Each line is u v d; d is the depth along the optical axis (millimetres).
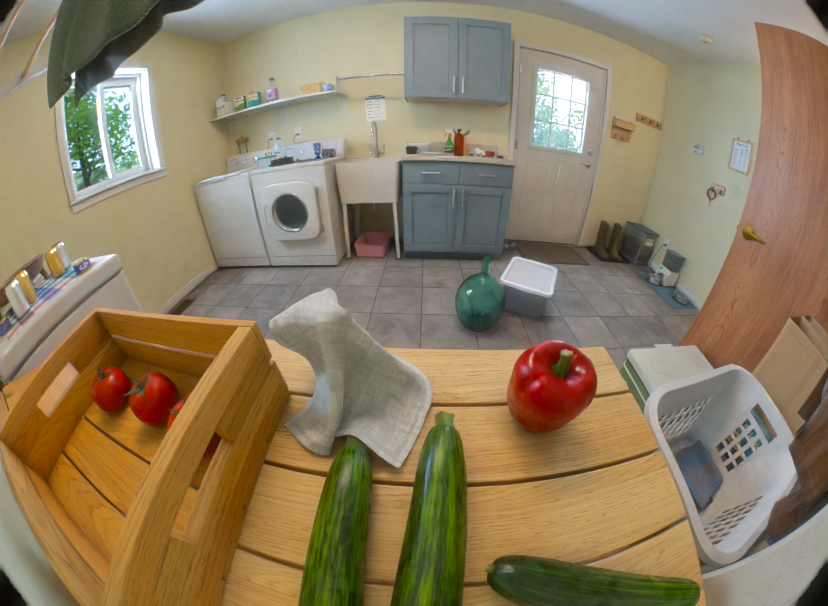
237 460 162
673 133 1611
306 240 2080
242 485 160
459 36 1419
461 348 1396
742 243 568
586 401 173
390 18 1536
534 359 204
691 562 66
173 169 1534
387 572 128
